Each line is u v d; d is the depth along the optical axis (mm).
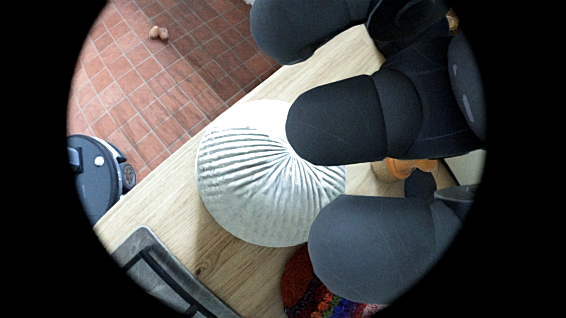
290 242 177
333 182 181
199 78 1257
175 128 1141
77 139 768
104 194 746
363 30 433
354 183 327
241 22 1447
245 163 163
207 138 196
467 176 335
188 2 1399
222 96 1259
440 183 370
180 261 241
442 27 342
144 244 231
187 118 1173
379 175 334
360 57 407
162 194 259
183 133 1144
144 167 1046
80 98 1041
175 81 1218
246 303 242
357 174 332
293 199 161
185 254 245
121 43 1198
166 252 235
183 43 1299
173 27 1314
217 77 1286
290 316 225
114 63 1153
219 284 243
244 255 261
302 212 164
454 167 355
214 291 239
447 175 380
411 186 340
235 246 262
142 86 1160
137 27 1254
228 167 167
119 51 1181
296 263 256
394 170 306
